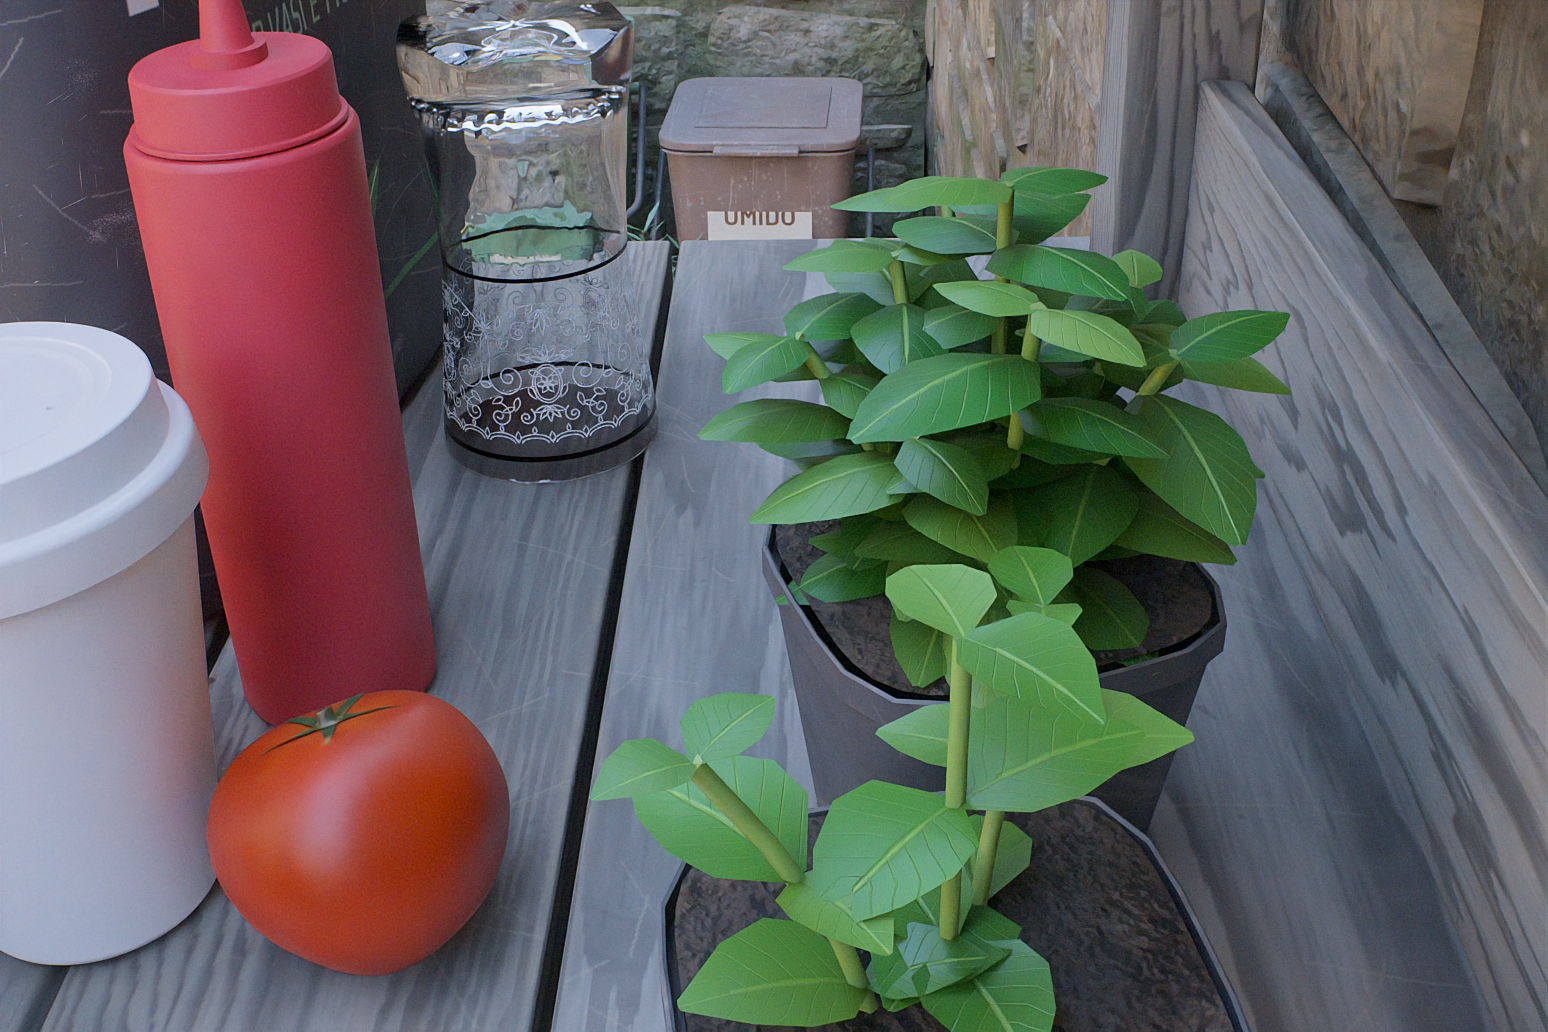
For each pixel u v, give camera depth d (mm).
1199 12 597
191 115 350
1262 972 361
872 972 255
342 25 511
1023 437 313
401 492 420
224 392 382
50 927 355
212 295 368
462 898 347
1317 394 472
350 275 381
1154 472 301
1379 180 559
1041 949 266
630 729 437
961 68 2087
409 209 581
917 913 260
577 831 426
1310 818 403
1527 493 357
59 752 328
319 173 364
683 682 454
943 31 2370
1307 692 445
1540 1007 322
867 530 339
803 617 346
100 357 340
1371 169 567
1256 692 445
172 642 342
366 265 387
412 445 569
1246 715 437
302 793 332
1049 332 275
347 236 377
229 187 355
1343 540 450
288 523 400
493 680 456
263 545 404
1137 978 261
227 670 462
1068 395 338
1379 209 548
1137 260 343
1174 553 319
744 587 492
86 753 332
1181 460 301
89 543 307
